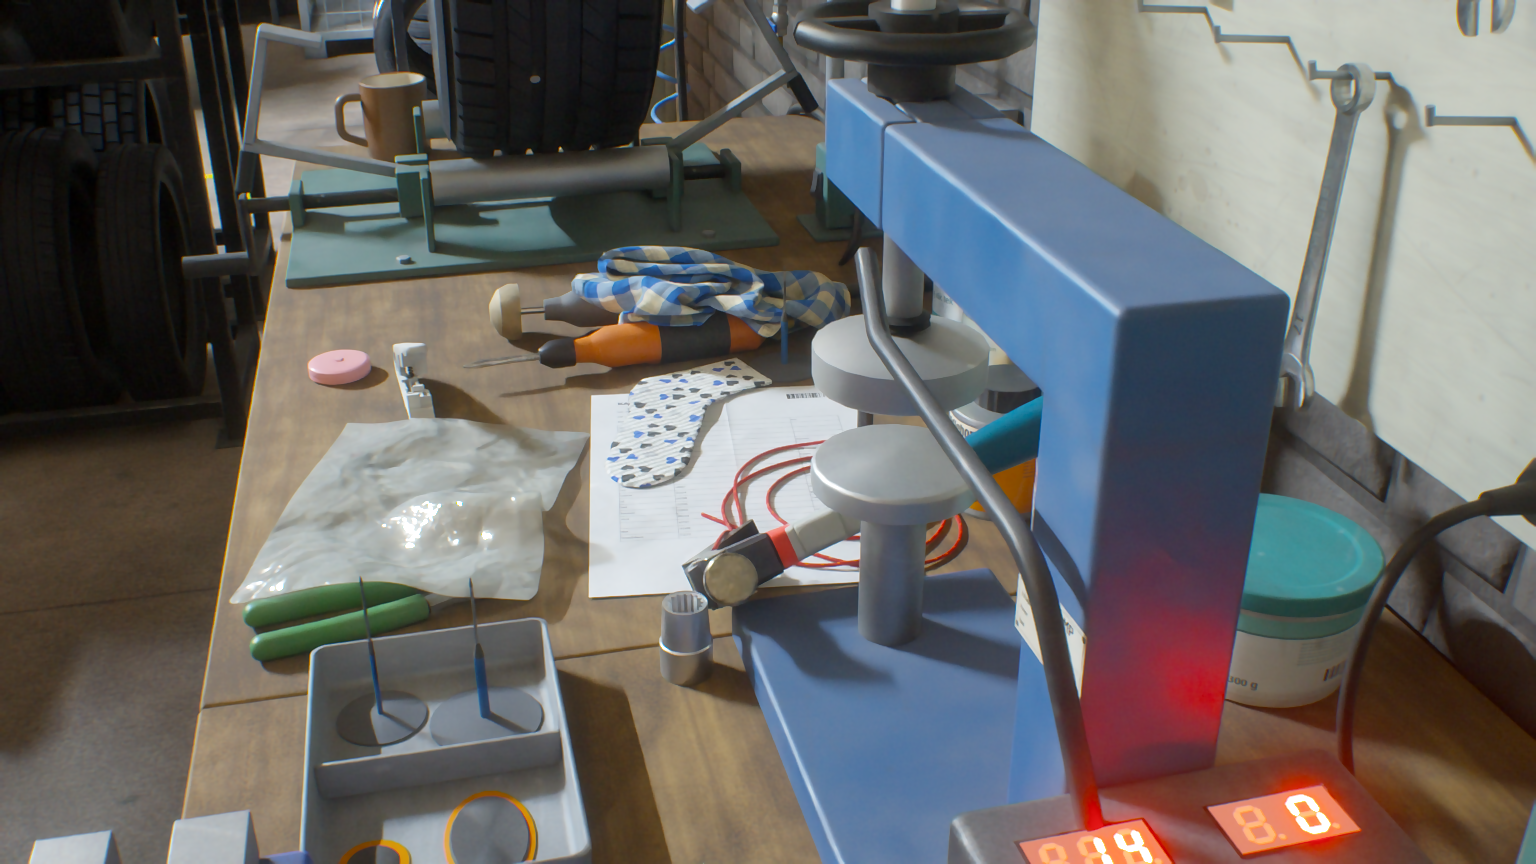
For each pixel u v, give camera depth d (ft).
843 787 2.276
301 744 2.527
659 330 3.940
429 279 4.621
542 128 4.547
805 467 3.428
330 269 4.614
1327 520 2.711
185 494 9.495
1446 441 2.650
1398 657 2.748
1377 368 2.828
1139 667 1.626
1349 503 3.077
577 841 2.268
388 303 4.434
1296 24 2.961
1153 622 1.602
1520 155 2.387
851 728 2.410
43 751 7.109
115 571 8.632
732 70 8.514
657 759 2.492
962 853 1.606
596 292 4.056
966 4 2.292
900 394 2.306
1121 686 1.632
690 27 9.583
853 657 2.592
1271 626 2.515
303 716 2.598
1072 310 1.526
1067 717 1.583
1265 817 1.625
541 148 4.708
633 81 4.367
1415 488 2.847
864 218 5.000
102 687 7.589
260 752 2.506
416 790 2.399
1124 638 1.602
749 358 4.044
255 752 2.506
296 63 21.461
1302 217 3.019
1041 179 1.824
